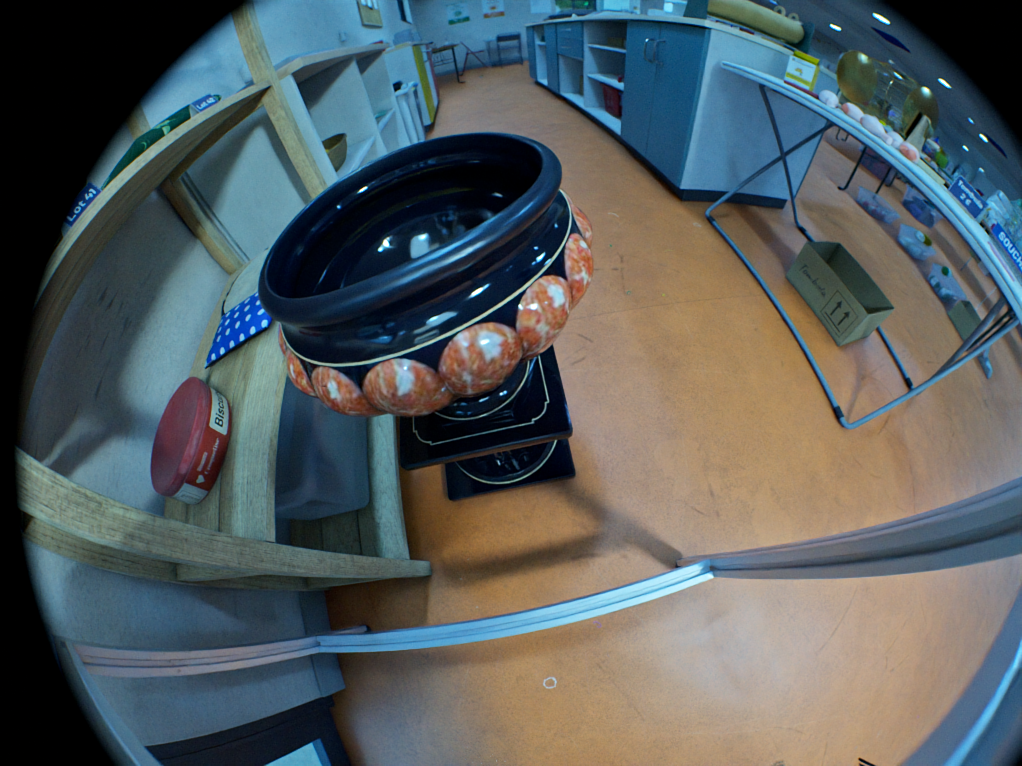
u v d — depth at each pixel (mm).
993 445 779
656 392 876
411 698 623
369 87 732
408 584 723
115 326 153
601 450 825
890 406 693
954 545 106
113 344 157
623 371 899
